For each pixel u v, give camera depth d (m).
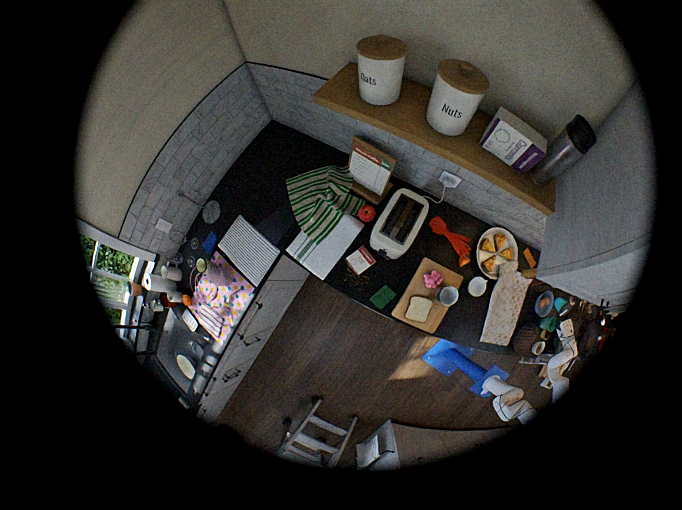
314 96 0.520
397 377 1.198
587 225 0.244
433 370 1.207
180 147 0.713
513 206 0.721
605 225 0.183
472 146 0.441
